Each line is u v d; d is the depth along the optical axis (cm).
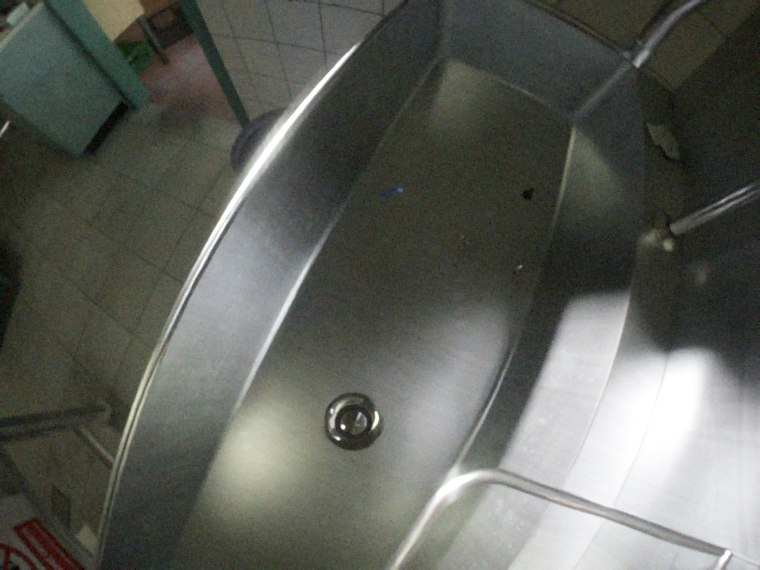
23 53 53.8
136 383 108.7
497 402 36.0
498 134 43.6
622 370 21.6
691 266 21.6
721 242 17.6
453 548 26.9
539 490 11.5
